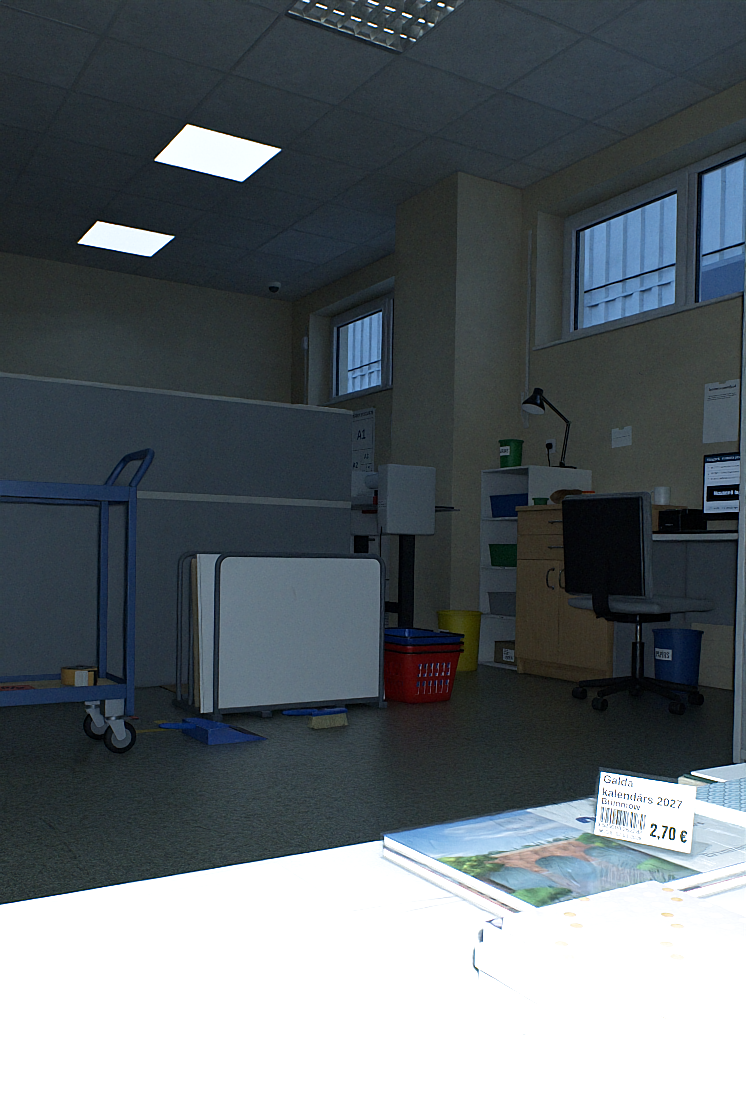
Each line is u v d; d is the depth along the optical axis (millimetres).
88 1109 298
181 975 393
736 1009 332
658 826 552
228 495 4533
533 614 4965
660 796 555
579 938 391
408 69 4494
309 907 471
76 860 1898
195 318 8201
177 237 6951
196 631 3665
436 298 5851
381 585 3855
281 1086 313
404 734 3293
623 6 3951
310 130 5156
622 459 5196
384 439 7309
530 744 3156
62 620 4136
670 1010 330
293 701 3713
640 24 4082
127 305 7885
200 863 1893
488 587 5530
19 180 5931
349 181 5862
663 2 3918
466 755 2964
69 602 4150
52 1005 366
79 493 2781
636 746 3153
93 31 4212
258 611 3666
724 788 695
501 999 398
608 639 4522
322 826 2164
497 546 5415
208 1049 335
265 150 5414
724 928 404
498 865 527
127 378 7900
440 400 5809
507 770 2765
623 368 5194
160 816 2223
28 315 7472
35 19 4128
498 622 5576
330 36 4219
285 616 3725
